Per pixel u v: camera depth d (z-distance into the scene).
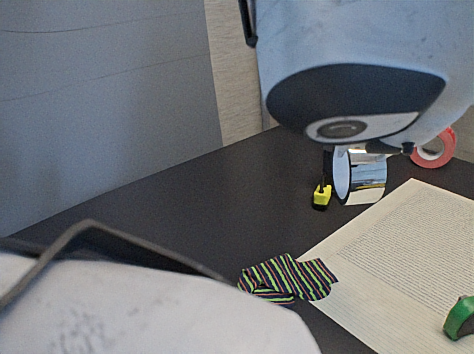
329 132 0.216
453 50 0.167
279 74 0.186
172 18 1.181
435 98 0.195
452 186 0.920
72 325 0.110
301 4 0.175
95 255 0.732
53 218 0.858
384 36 0.165
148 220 0.836
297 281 0.640
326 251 0.717
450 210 0.826
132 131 1.256
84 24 0.990
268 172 1.026
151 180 1.007
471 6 0.147
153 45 1.176
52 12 0.928
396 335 0.544
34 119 1.000
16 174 1.024
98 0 0.989
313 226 0.792
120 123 1.211
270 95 0.200
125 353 0.102
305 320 0.574
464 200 0.861
